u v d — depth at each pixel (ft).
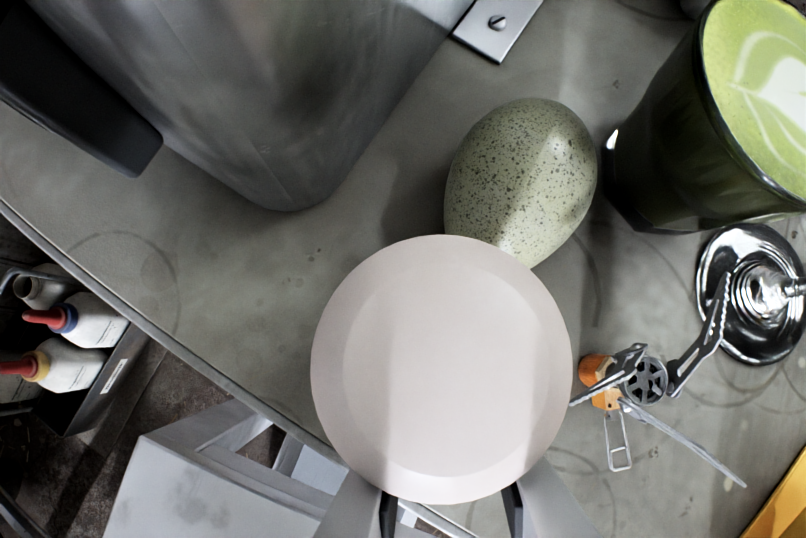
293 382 0.609
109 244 0.617
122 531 0.753
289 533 0.777
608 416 0.586
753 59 0.404
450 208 0.535
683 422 0.638
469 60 0.695
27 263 2.824
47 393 2.974
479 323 0.276
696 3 0.686
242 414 1.197
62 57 0.324
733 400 0.648
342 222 0.645
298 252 0.634
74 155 0.631
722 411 0.644
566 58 0.709
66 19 0.235
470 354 0.273
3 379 2.517
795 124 0.397
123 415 3.288
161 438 0.815
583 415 0.629
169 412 3.345
